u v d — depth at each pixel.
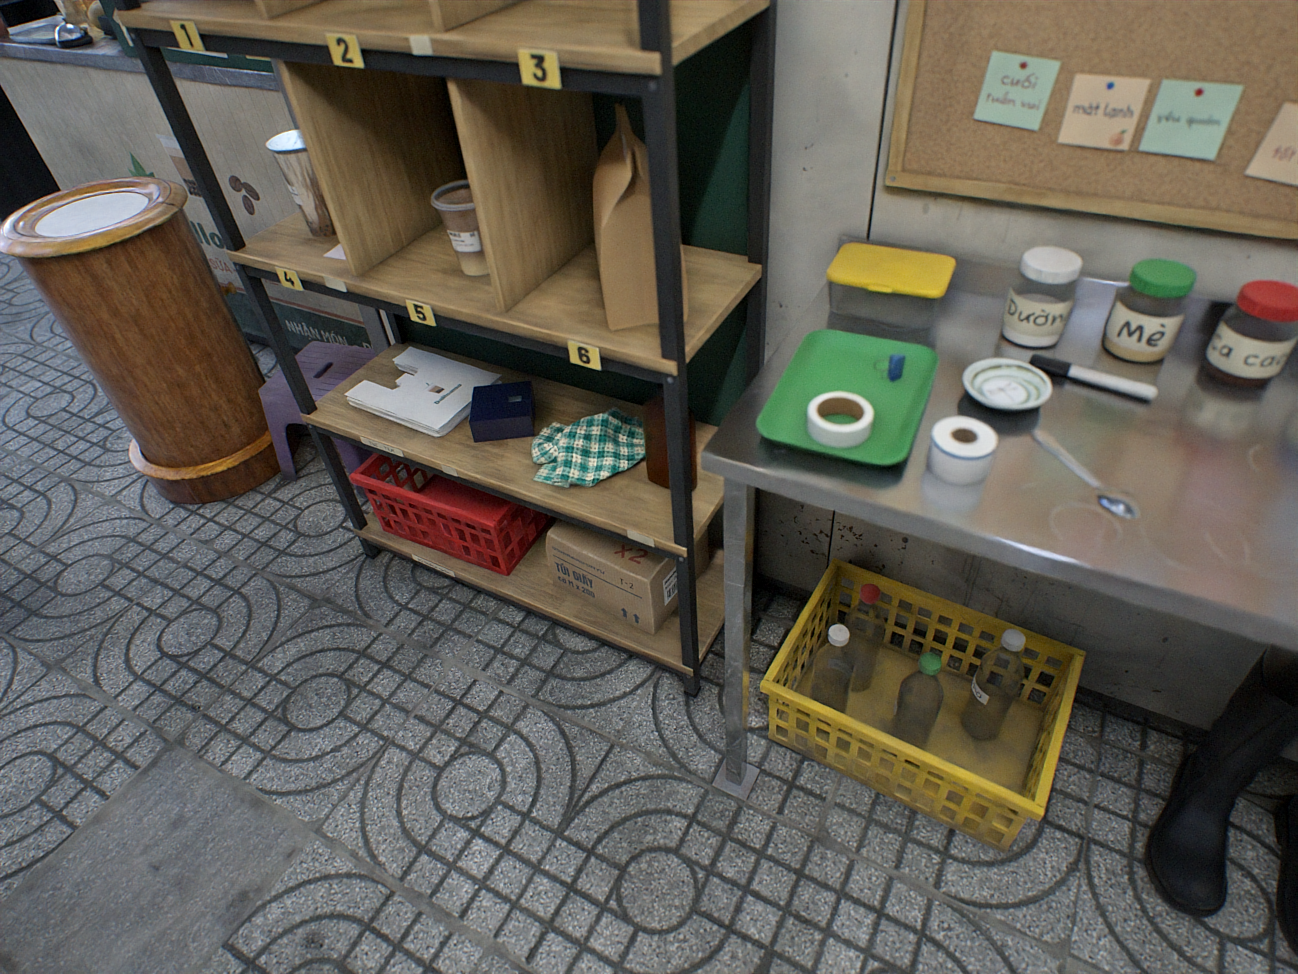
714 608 1.621
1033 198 1.005
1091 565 0.751
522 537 1.799
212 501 2.116
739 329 1.343
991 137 0.990
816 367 1.011
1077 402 0.929
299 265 1.332
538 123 1.112
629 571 1.499
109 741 1.602
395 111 1.257
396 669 1.684
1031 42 0.909
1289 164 0.863
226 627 1.800
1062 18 0.882
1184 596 0.720
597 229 1.082
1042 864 1.311
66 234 1.712
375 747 1.552
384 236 1.309
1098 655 1.444
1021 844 1.337
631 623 1.600
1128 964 1.199
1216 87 0.853
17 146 3.304
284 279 1.355
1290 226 0.895
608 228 1.012
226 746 1.576
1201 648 1.326
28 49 2.166
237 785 1.513
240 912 1.341
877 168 1.097
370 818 1.447
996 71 0.942
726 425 0.942
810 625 1.519
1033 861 1.316
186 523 2.066
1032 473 0.847
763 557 1.730
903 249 1.131
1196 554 0.752
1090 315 1.061
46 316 2.957
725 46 1.062
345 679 1.674
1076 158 0.959
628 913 1.299
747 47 1.049
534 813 1.433
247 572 1.922
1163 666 1.388
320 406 1.650
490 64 0.903
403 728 1.579
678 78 1.121
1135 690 1.453
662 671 1.636
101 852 1.434
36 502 2.169
